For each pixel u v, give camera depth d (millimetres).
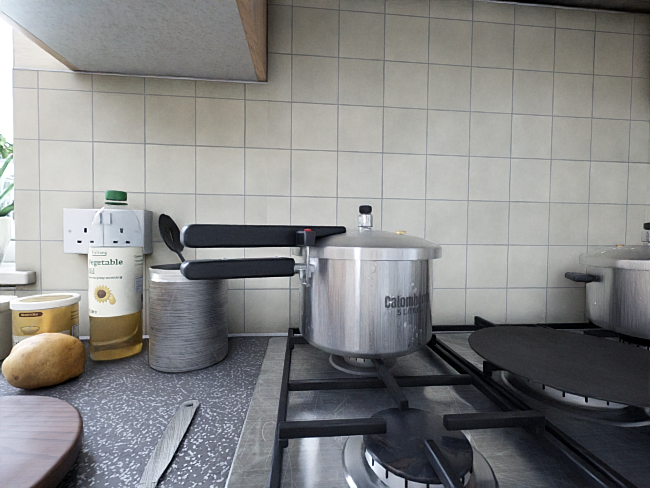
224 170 623
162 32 476
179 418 343
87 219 568
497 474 264
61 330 494
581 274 580
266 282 638
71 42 504
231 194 626
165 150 611
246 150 626
